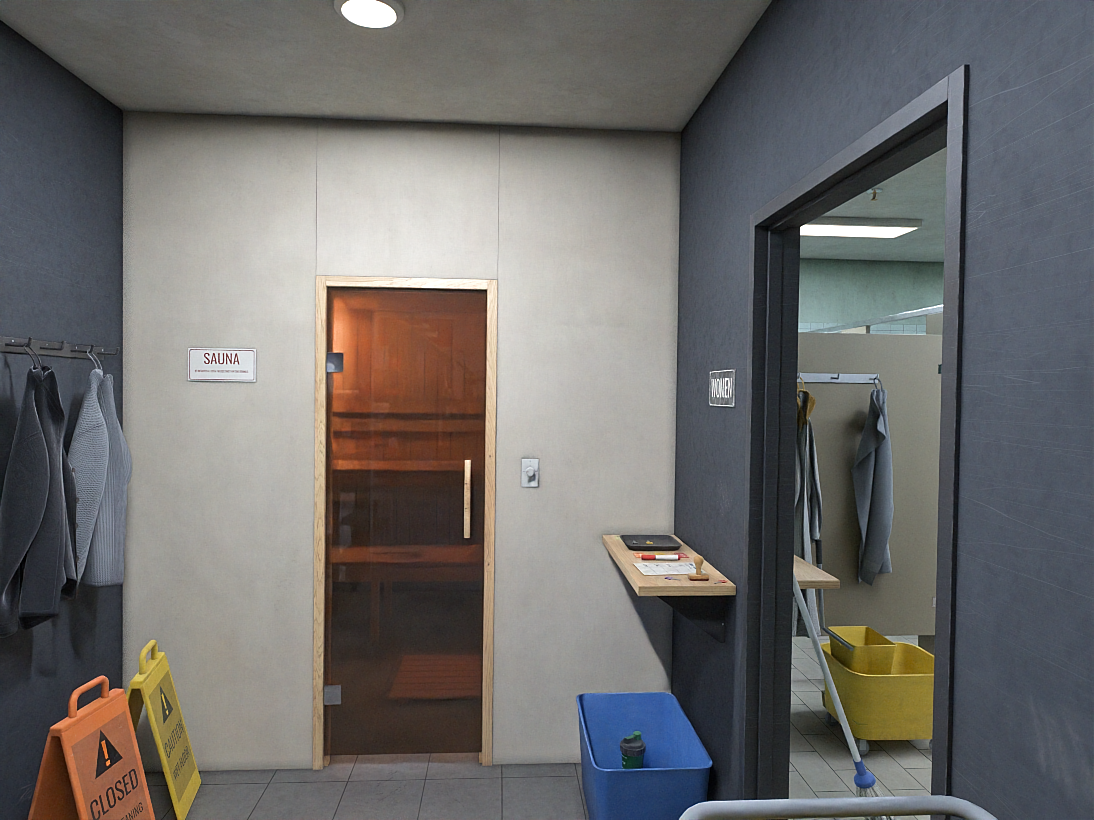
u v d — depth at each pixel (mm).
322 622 2820
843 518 3592
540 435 2870
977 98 1077
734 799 2137
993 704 1026
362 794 2661
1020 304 982
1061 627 904
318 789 2690
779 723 2041
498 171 2835
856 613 3608
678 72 2347
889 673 3029
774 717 2040
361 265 2808
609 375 2883
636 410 2893
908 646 3319
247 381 2783
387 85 2477
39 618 2138
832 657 3137
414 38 2144
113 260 2683
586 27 2066
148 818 2322
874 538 3486
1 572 2008
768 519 2011
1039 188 950
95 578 2388
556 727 2900
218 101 2635
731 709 2175
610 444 2889
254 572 2806
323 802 2606
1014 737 984
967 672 1084
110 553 2409
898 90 1293
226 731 2812
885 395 3493
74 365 2445
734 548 2165
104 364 2630
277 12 2006
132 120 2738
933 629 3637
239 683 2812
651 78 2395
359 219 2803
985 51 1060
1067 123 904
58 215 2348
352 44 2186
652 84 2441
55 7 1995
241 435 2791
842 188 1585
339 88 2507
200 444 2782
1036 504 949
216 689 2806
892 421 3599
